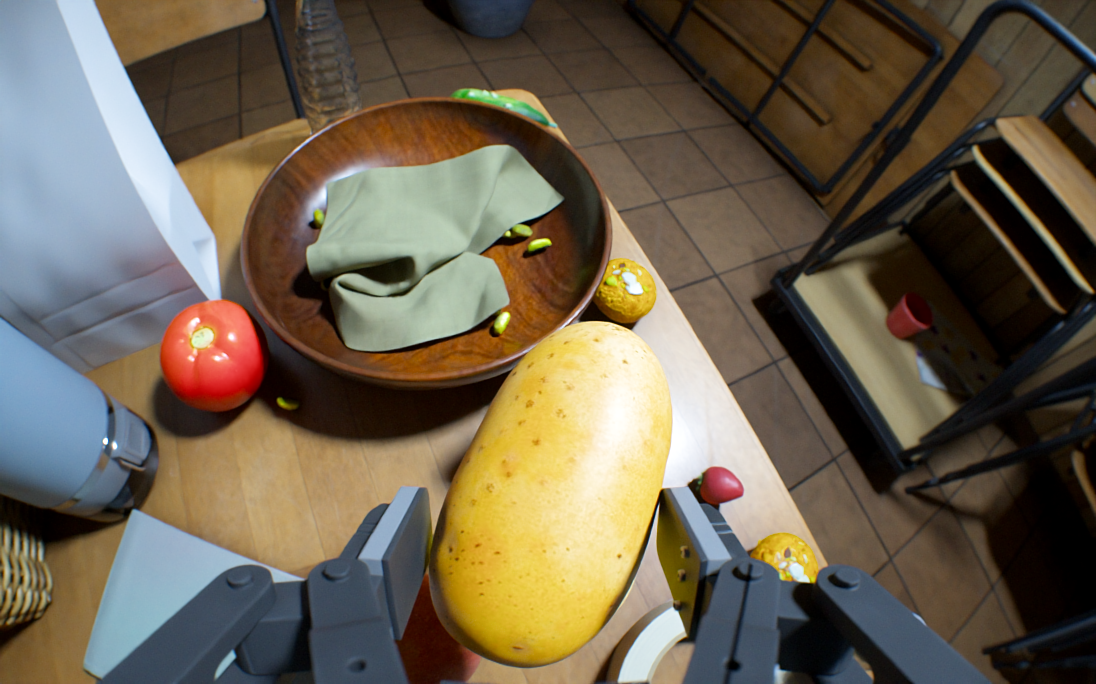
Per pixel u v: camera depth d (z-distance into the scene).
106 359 0.276
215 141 1.394
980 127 0.730
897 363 1.118
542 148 0.376
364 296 0.304
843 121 1.465
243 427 0.279
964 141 0.764
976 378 1.132
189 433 0.269
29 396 0.156
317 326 0.297
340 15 1.885
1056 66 0.835
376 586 0.087
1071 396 0.928
